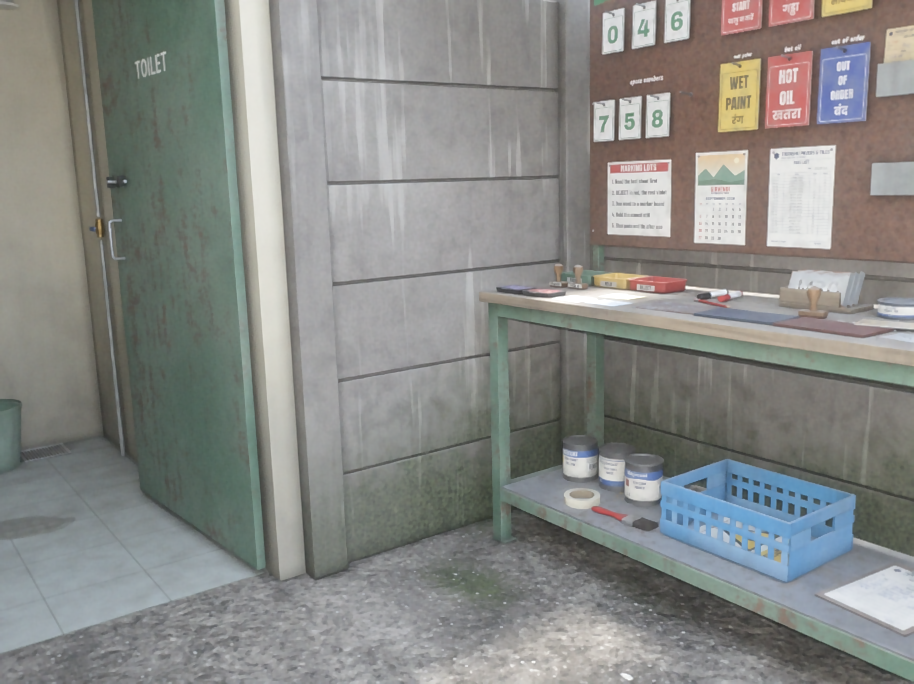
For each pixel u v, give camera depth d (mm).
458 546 2861
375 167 2628
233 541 2774
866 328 1871
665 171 2696
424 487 2901
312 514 2612
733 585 2122
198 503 2960
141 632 2367
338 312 2619
